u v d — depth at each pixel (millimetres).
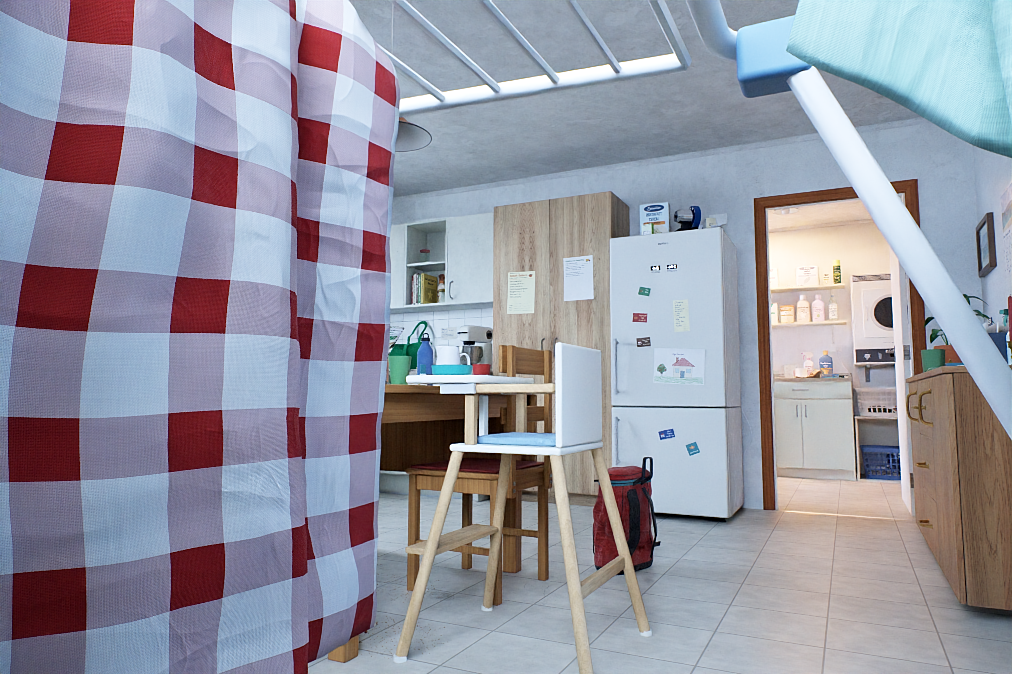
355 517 370
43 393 223
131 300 238
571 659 1880
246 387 269
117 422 235
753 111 4132
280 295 284
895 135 4290
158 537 242
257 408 272
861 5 244
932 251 350
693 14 364
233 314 268
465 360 5035
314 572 338
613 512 2082
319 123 352
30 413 221
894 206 357
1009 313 2710
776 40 386
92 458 230
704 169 4798
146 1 246
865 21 243
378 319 383
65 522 224
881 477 5970
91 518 227
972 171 4093
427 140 2886
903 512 4348
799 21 252
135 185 237
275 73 295
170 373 249
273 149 290
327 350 358
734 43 400
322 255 355
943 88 233
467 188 5624
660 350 4114
